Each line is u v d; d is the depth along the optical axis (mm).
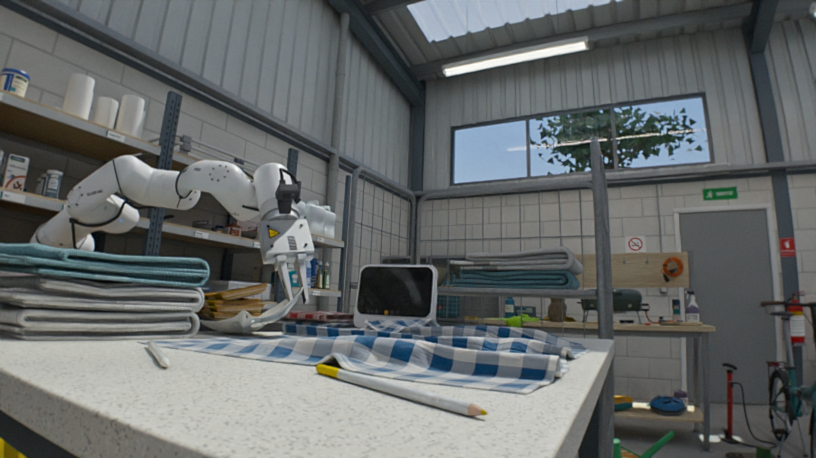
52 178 1878
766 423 3337
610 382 1446
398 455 201
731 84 4803
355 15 5209
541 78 5928
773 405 2817
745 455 2272
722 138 4759
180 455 194
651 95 5225
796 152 4361
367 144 5591
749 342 4228
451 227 6059
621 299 3384
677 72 5122
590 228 5226
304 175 4381
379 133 5930
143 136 2901
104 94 2664
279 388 339
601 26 5299
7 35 2151
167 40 3139
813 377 3860
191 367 404
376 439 224
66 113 1907
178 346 537
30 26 2260
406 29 5840
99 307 536
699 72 5017
